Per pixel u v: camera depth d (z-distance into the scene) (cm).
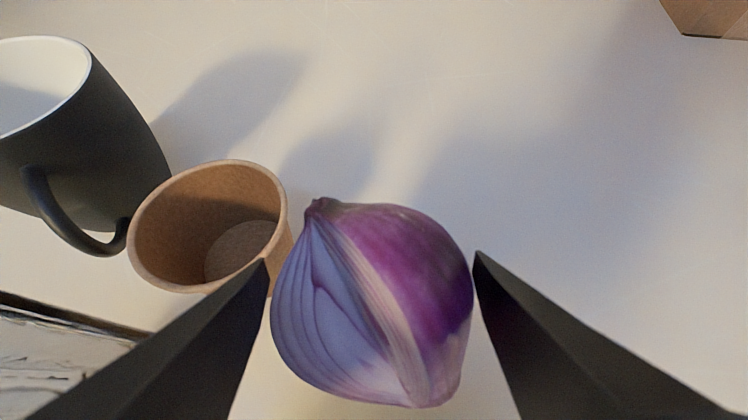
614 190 22.5
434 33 33.0
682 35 33.1
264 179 16.5
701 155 24.3
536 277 19.0
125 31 32.8
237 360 8.1
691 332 17.4
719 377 16.2
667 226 20.9
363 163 23.6
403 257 8.0
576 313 17.9
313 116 26.3
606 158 24.0
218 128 25.5
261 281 9.5
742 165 23.8
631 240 20.4
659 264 19.5
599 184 22.7
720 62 30.6
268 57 30.6
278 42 32.0
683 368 16.5
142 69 29.5
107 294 18.3
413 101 27.3
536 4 36.3
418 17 34.6
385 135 25.2
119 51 31.0
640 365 5.5
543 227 20.8
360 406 15.5
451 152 24.3
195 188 16.7
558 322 6.6
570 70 29.8
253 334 8.9
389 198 22.0
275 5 35.8
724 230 20.8
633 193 22.3
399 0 36.6
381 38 32.4
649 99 27.7
